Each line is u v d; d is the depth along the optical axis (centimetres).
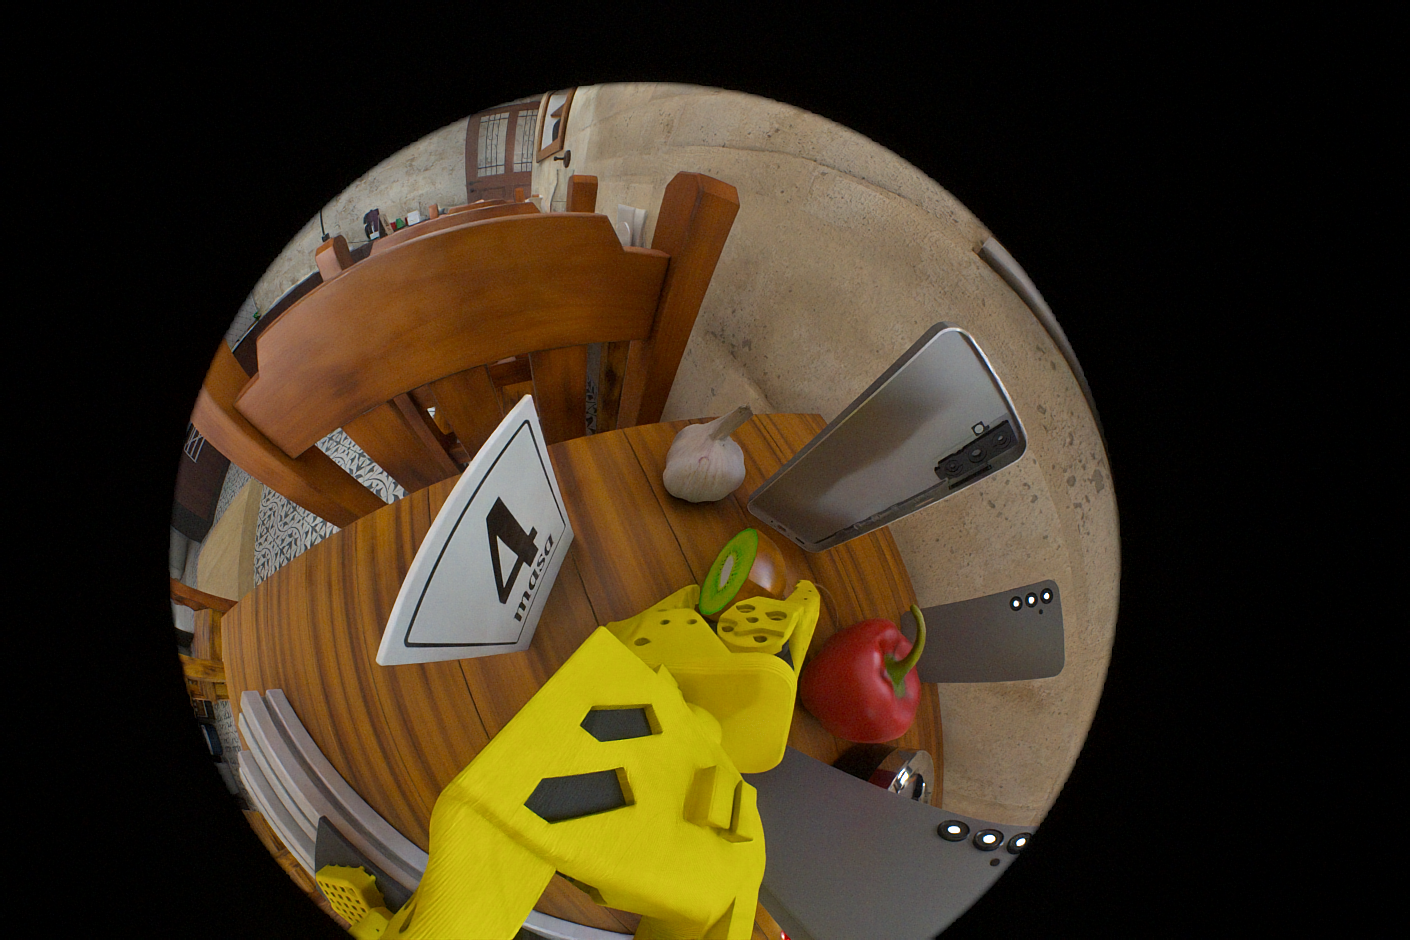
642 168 19.3
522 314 11.1
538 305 11.0
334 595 10.1
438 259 5.4
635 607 14.6
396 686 10.1
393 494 80.5
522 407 5.5
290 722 5.5
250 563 42.7
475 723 10.8
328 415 8.2
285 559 55.7
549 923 6.1
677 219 7.9
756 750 5.3
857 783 6.7
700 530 17.0
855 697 9.7
